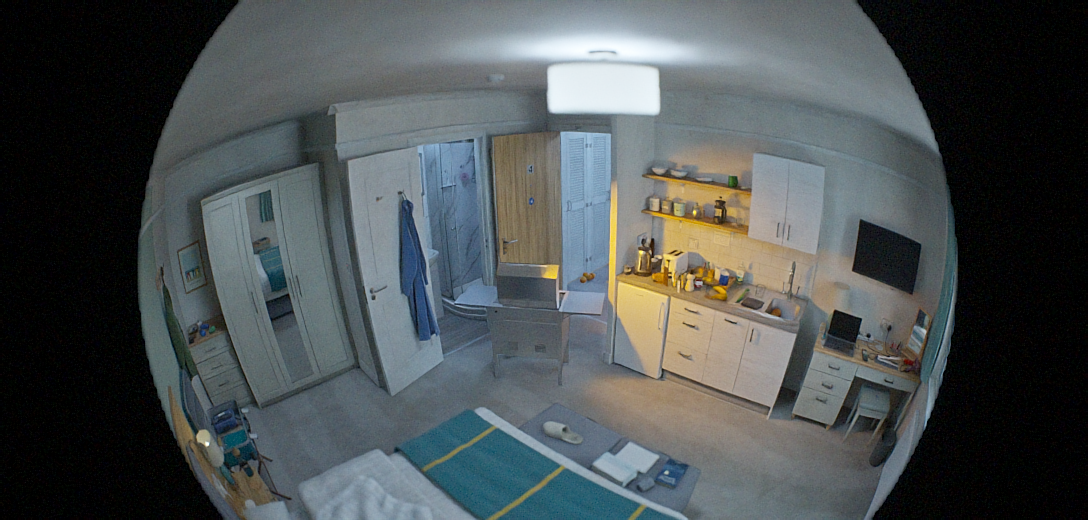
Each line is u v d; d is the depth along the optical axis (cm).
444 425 215.2
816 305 287.9
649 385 352.1
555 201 444.4
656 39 102.3
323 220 317.4
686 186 347.6
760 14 54.7
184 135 96.7
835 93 129.7
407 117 311.9
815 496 192.6
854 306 259.9
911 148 175.6
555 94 131.6
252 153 290.0
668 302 329.6
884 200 217.1
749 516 198.4
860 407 219.3
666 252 350.2
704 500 222.4
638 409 322.6
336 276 341.0
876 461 184.8
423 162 447.6
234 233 251.3
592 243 586.3
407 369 352.5
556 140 422.6
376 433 291.6
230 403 206.3
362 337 342.6
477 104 360.5
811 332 296.0
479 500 166.1
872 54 43.4
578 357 400.1
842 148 234.7
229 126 162.4
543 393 348.8
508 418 318.2
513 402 337.6
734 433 280.5
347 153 281.2
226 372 268.4
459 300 354.4
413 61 129.9
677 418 307.3
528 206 418.3
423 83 222.7
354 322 347.2
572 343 424.6
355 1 47.4
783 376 270.4
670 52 123.8
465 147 485.2
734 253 332.8
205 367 246.9
